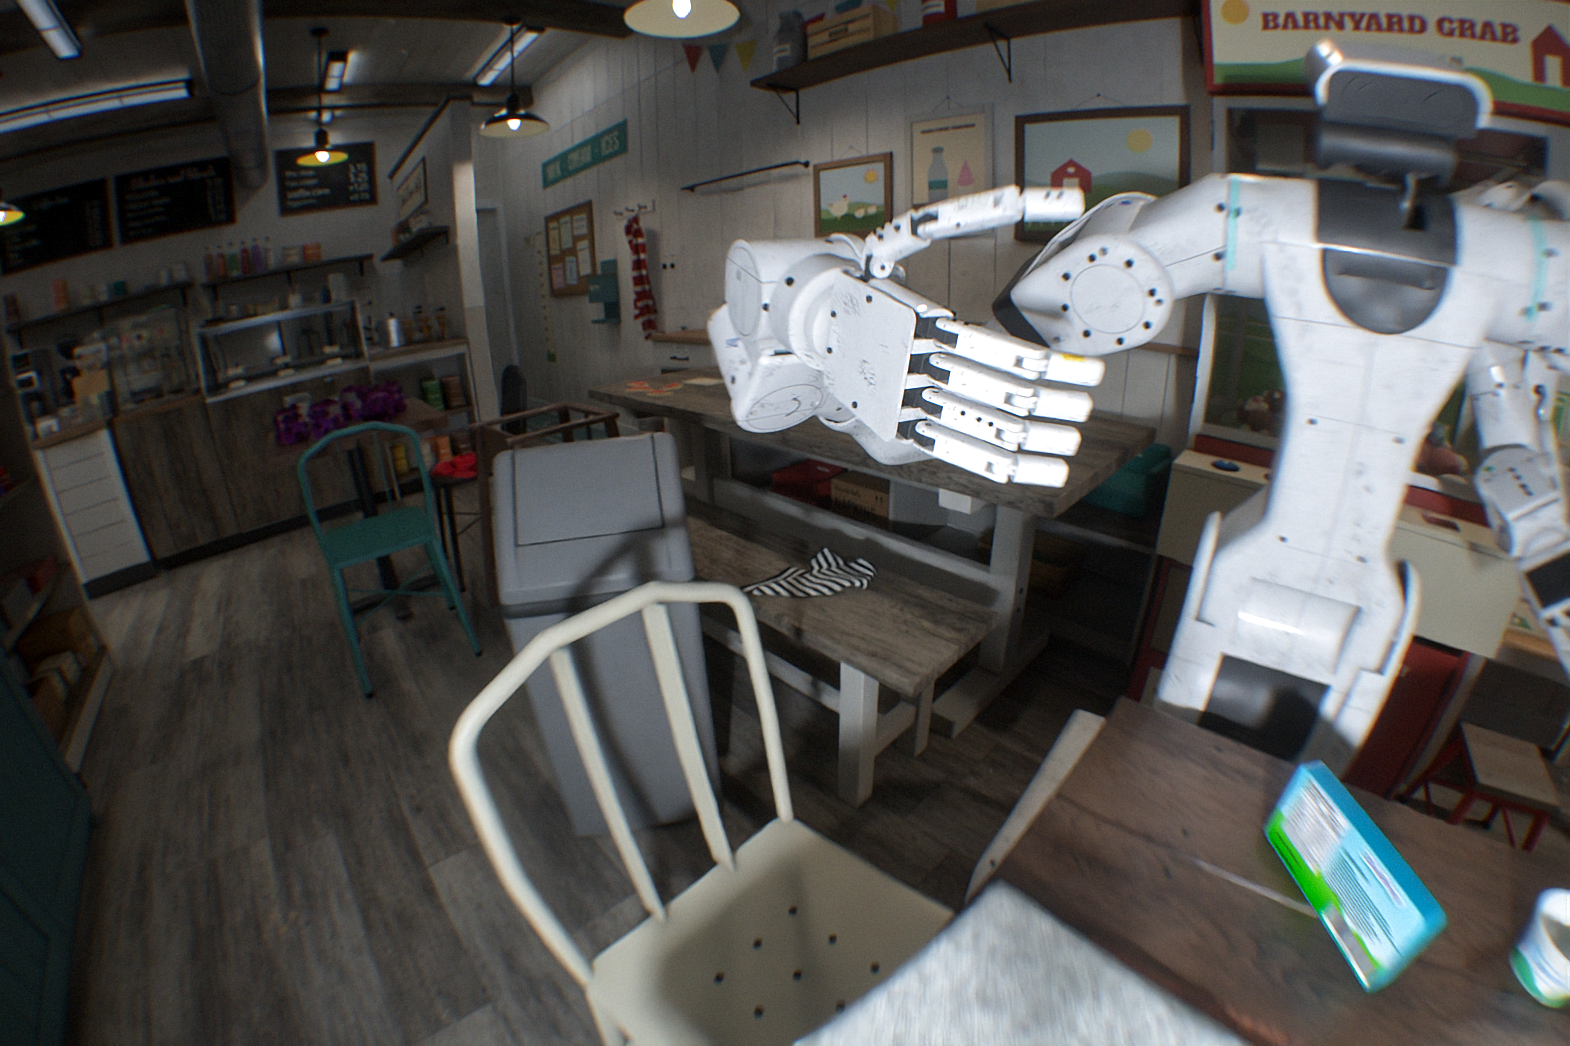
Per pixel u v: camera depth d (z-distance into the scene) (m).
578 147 3.943
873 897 0.643
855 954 0.572
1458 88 0.208
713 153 2.975
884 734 1.309
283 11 1.827
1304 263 0.342
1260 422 1.241
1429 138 0.256
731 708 1.654
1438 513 0.783
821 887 0.660
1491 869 0.254
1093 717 1.016
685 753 0.653
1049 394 0.281
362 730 1.483
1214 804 0.396
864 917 0.618
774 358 0.426
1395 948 0.210
